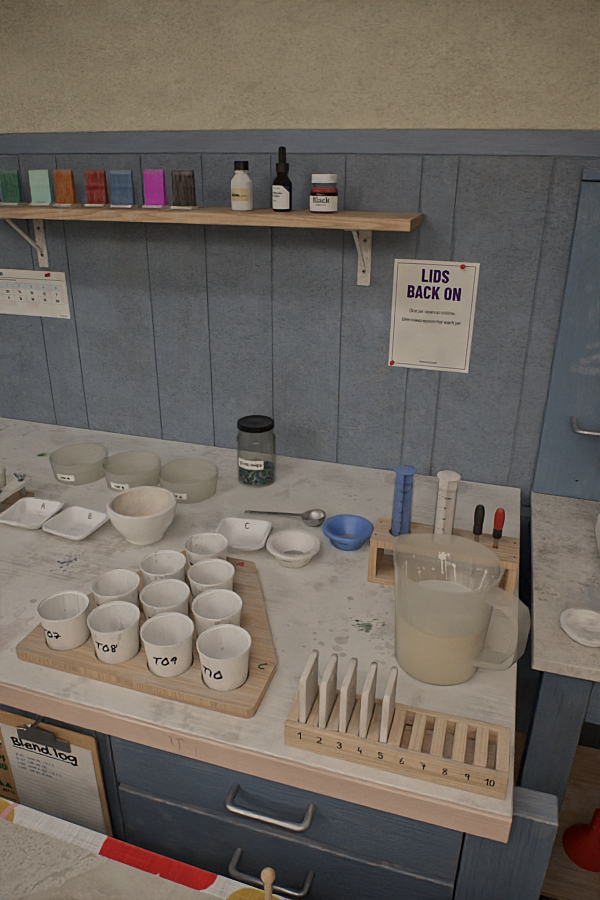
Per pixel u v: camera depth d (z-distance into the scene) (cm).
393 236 118.4
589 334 113.1
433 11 103.3
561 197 107.9
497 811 64.7
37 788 90.0
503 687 80.2
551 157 106.4
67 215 120.5
